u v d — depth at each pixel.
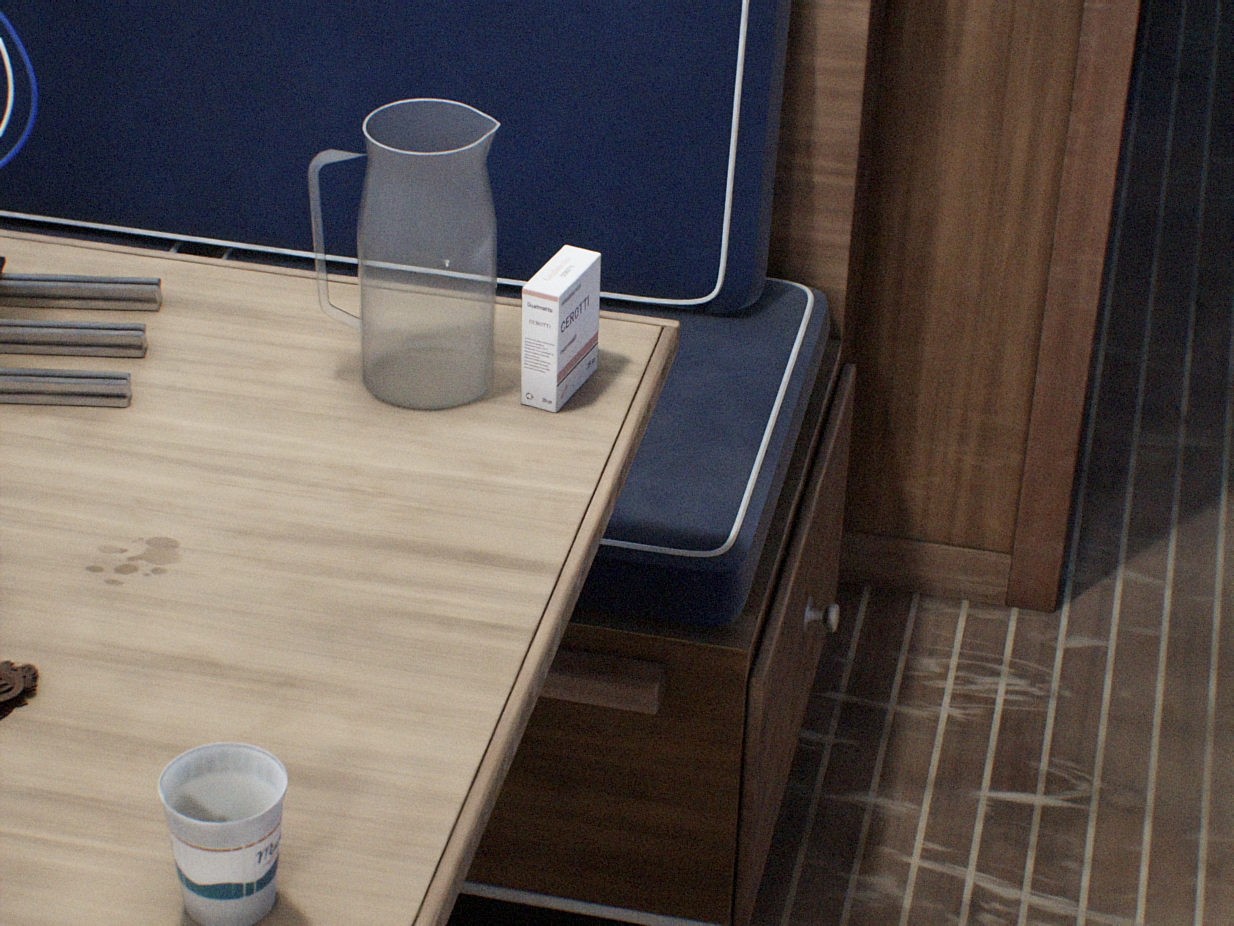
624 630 2.363
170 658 1.780
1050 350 2.916
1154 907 2.676
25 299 2.158
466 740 1.716
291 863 1.614
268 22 2.641
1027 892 2.690
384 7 2.615
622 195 2.631
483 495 1.952
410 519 1.924
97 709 1.733
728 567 2.327
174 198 2.733
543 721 2.435
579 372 2.072
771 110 2.586
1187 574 3.162
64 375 2.039
